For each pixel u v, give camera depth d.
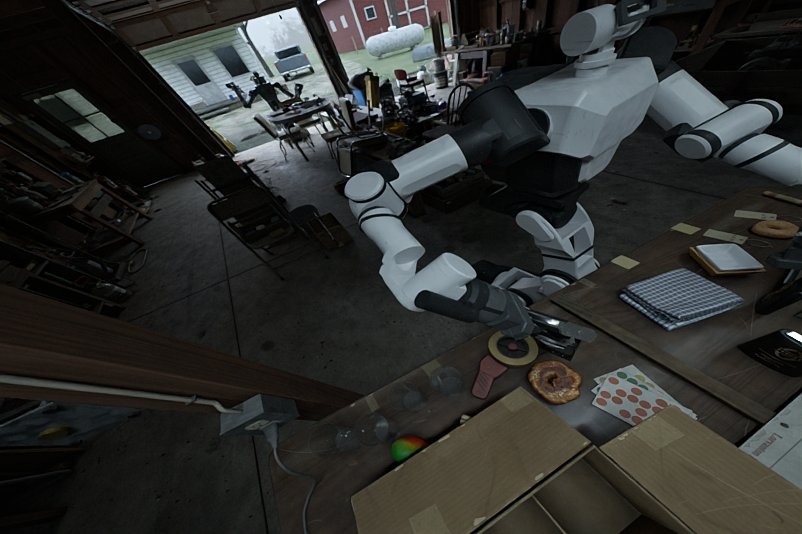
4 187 3.007
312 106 4.081
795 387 0.529
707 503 0.323
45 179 3.689
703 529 0.317
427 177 0.501
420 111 4.951
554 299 0.770
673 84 0.562
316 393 0.708
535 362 0.673
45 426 0.339
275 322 1.895
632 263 0.819
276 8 4.451
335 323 1.766
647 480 0.356
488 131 0.458
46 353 0.269
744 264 0.709
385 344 1.566
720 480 0.323
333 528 0.531
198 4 3.888
